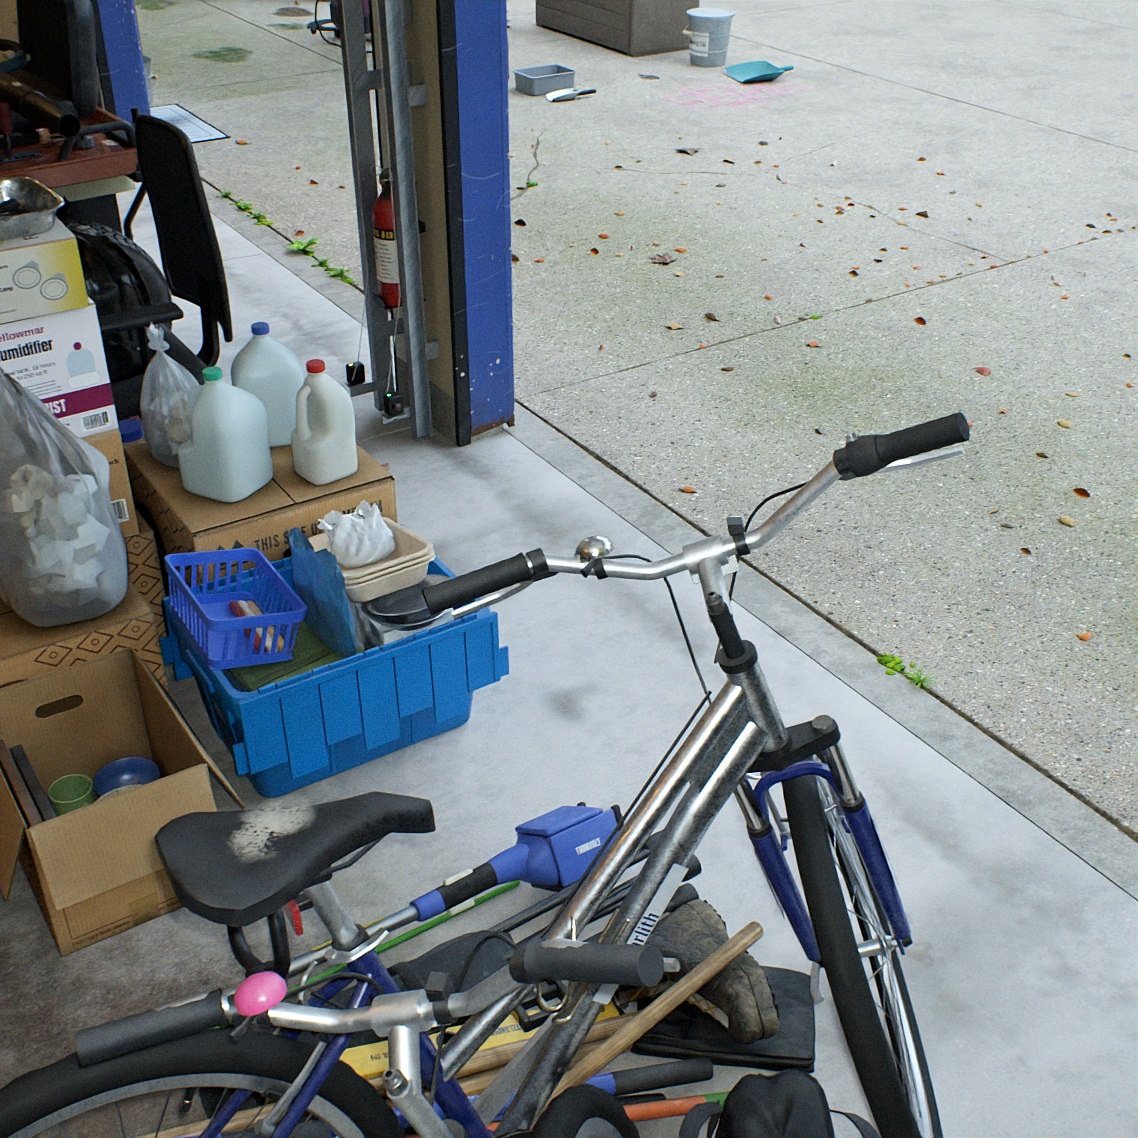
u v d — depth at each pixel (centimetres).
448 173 357.0
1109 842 263.9
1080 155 655.1
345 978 156.8
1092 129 694.1
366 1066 206.2
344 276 516.1
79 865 227.5
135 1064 143.5
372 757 281.5
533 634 321.2
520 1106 172.9
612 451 398.5
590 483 382.4
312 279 513.4
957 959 239.4
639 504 372.6
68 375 275.9
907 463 161.0
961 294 503.4
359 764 280.7
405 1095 125.8
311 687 258.0
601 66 805.5
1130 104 736.5
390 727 272.9
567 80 751.9
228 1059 148.6
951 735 290.8
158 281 420.0
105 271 318.9
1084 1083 218.2
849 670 309.9
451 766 281.7
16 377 270.0
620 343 464.4
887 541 357.0
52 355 272.2
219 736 286.1
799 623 325.4
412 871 256.7
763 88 762.7
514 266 525.9
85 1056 127.0
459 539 356.9
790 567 346.2
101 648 271.7
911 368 448.2
